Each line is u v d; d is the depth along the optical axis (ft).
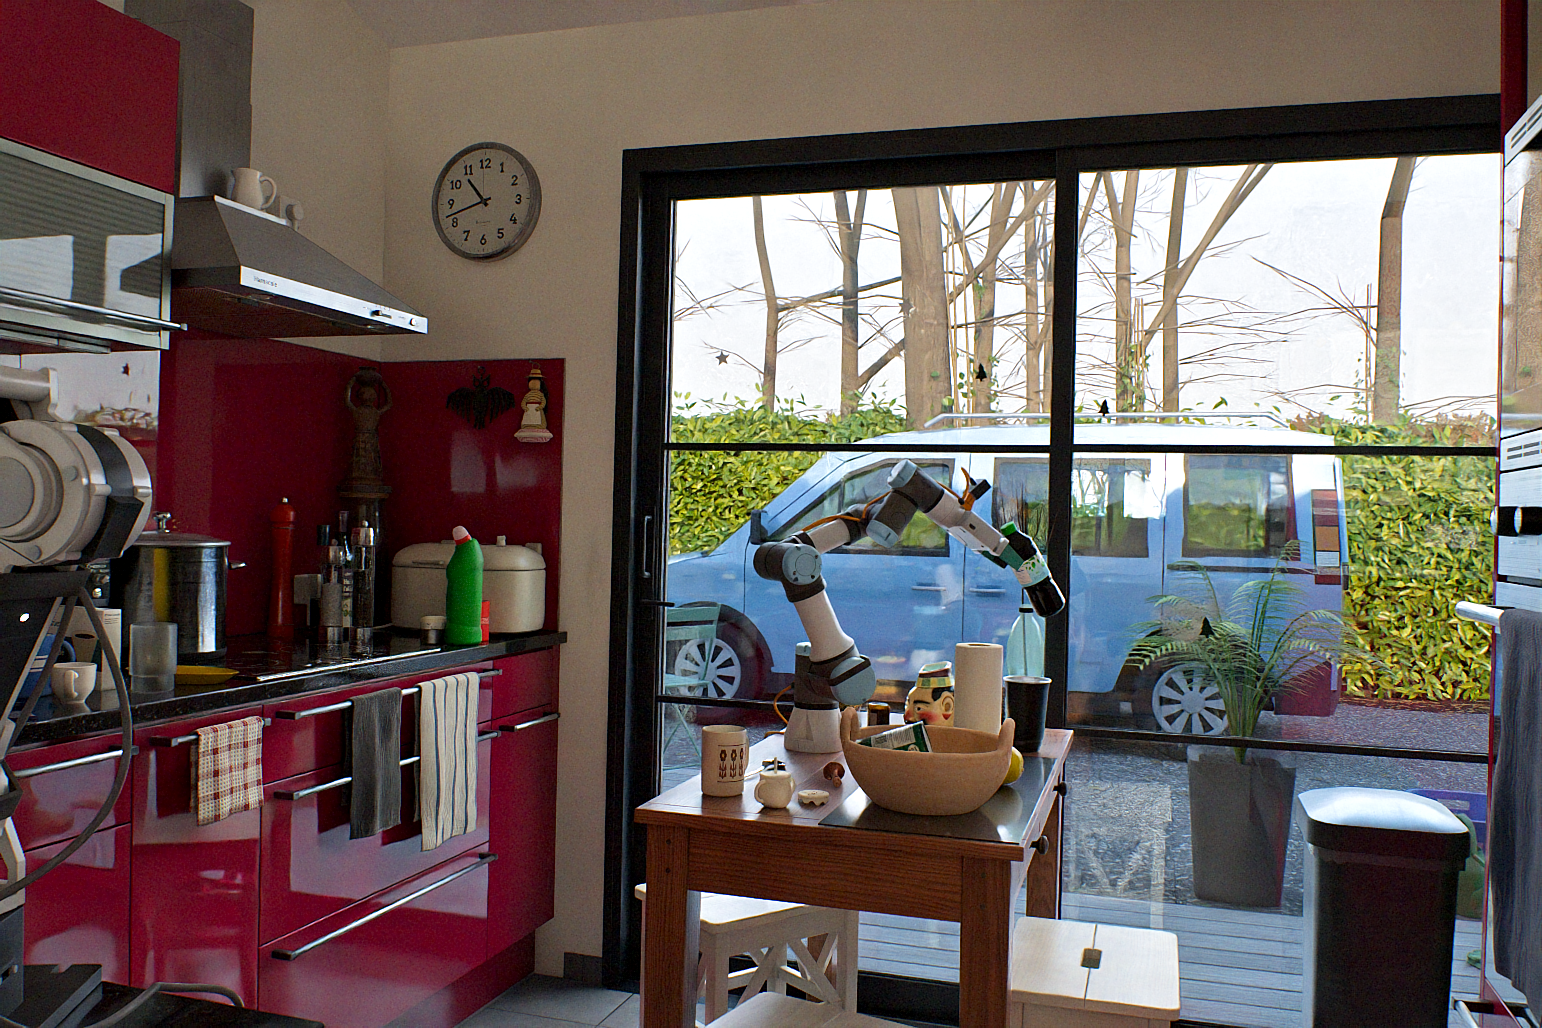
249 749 6.689
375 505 10.379
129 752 2.292
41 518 2.061
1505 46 4.839
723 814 6.153
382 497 10.419
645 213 10.532
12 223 6.172
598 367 10.493
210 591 7.784
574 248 10.574
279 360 9.825
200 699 6.462
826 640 7.546
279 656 8.087
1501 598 4.743
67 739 5.810
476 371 10.819
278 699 7.244
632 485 10.377
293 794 7.081
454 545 10.086
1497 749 4.751
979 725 7.150
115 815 6.011
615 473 10.392
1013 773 6.868
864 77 9.835
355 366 10.767
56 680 5.971
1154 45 9.177
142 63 6.931
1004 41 9.508
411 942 8.492
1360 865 7.674
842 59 9.891
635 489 10.471
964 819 6.134
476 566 9.228
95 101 6.628
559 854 10.550
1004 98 9.504
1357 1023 7.686
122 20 6.783
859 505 8.087
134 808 6.126
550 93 10.661
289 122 9.883
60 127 6.417
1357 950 7.683
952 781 6.048
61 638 2.321
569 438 10.566
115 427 8.269
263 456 9.675
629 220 10.382
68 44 6.445
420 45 11.054
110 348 7.093
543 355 10.649
